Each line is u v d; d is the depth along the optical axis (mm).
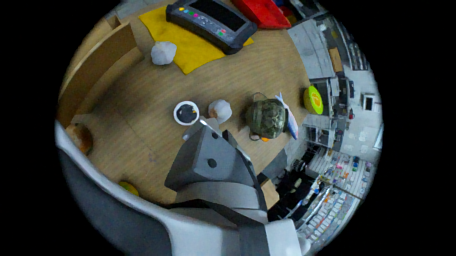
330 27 430
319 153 2067
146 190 220
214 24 166
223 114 205
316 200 1273
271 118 197
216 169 55
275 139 364
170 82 202
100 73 73
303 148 2371
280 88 328
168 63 177
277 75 312
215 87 242
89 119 129
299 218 1160
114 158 174
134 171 201
